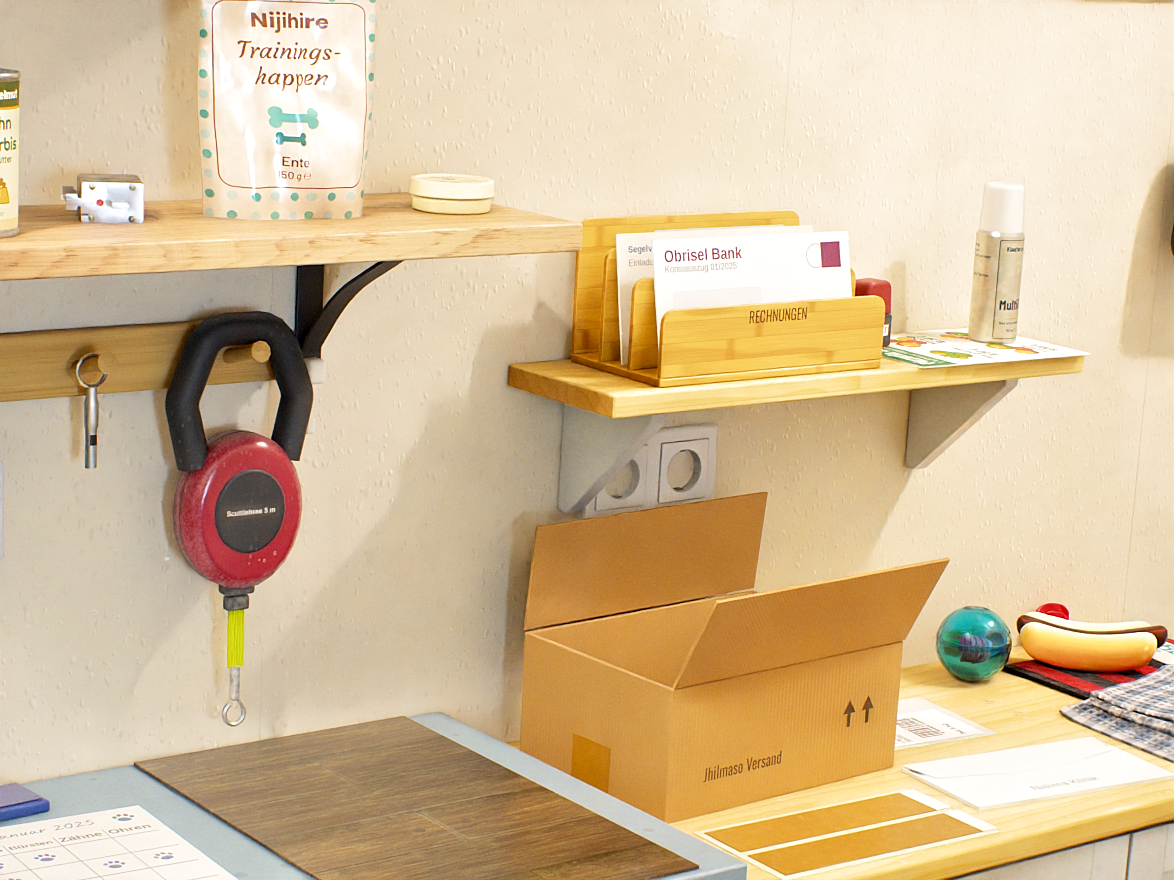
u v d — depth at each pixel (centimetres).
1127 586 278.8
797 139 237.9
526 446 226.1
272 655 214.5
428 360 218.1
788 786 221.0
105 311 199.0
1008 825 216.4
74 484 200.3
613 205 226.6
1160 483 278.7
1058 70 256.8
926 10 244.4
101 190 185.1
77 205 184.9
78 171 195.3
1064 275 263.1
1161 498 279.3
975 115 251.0
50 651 201.9
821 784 223.7
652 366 219.8
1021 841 214.5
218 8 189.6
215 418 206.8
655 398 214.1
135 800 199.8
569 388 216.2
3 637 199.2
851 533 252.1
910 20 243.5
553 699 221.7
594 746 218.1
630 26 223.9
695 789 213.7
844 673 222.8
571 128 222.2
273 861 189.1
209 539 201.7
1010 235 243.5
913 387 231.9
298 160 191.1
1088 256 264.7
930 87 246.7
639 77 225.6
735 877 193.4
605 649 229.9
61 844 189.8
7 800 195.3
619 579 229.2
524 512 227.4
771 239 225.4
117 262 176.2
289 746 213.2
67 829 192.8
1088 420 269.7
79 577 202.2
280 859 189.6
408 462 218.9
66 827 193.2
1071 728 243.0
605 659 230.1
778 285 225.9
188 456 200.4
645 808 213.8
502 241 195.2
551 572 223.7
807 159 239.1
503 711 230.4
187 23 198.4
